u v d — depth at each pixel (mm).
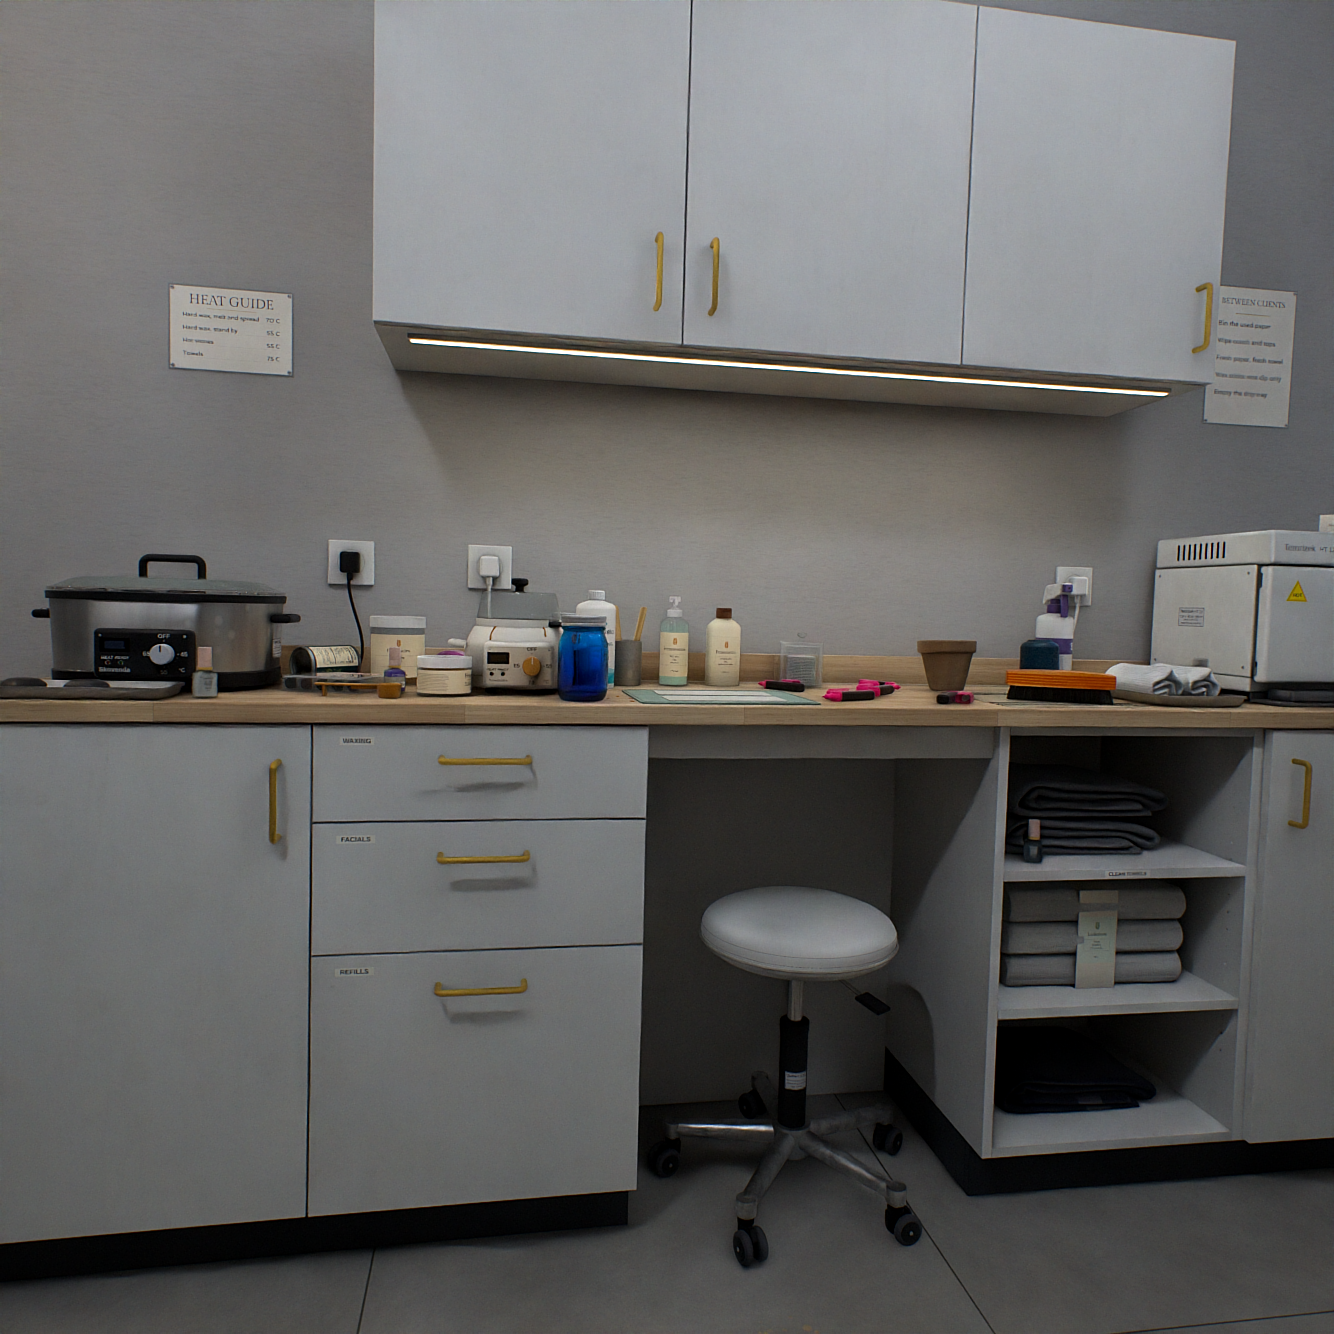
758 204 1615
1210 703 1710
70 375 1744
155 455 1775
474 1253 1531
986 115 1675
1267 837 1695
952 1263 1540
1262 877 1703
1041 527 2087
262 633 1557
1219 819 1779
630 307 1589
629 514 1932
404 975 1451
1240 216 2125
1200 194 1753
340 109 1795
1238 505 2166
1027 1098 1781
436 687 1520
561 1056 1500
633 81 1569
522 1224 1576
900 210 1658
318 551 1834
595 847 1490
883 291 1662
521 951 1479
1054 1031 1993
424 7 1507
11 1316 1381
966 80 1665
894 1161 1817
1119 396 1899
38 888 1356
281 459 1813
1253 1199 1736
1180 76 1733
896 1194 1568
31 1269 1451
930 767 1876
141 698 1374
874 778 2033
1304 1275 1541
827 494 2000
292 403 1810
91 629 1464
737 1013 2011
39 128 1713
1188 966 1852
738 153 1605
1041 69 1687
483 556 1859
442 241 1532
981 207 1683
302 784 1409
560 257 1565
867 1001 1584
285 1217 1442
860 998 1589
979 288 1691
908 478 2029
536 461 1894
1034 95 1688
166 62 1741
